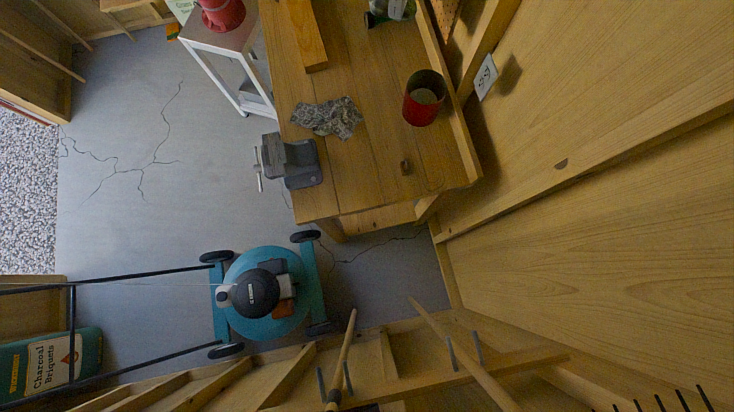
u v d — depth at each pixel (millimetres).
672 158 423
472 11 866
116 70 2168
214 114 2047
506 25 717
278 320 1560
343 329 1681
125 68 2169
